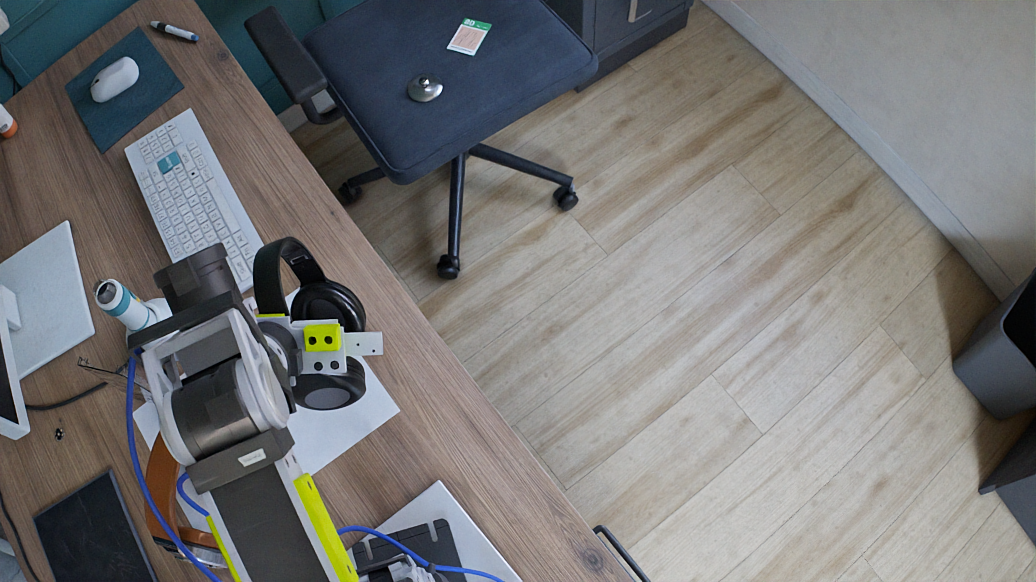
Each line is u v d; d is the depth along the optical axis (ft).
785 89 6.803
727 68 6.910
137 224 3.793
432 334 3.490
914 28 5.086
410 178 4.756
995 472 5.316
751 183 6.450
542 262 6.269
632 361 5.934
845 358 5.845
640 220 6.365
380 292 3.576
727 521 5.445
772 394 5.776
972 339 5.608
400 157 4.721
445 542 3.074
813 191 6.398
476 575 3.049
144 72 4.176
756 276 6.137
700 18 7.149
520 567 3.098
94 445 3.359
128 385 1.668
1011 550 5.142
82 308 3.591
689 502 5.516
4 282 3.681
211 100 4.060
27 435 3.387
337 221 3.724
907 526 5.313
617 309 6.093
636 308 6.089
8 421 2.828
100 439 3.369
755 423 5.702
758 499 5.489
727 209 6.368
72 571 3.097
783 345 5.914
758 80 6.849
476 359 6.001
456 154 4.840
